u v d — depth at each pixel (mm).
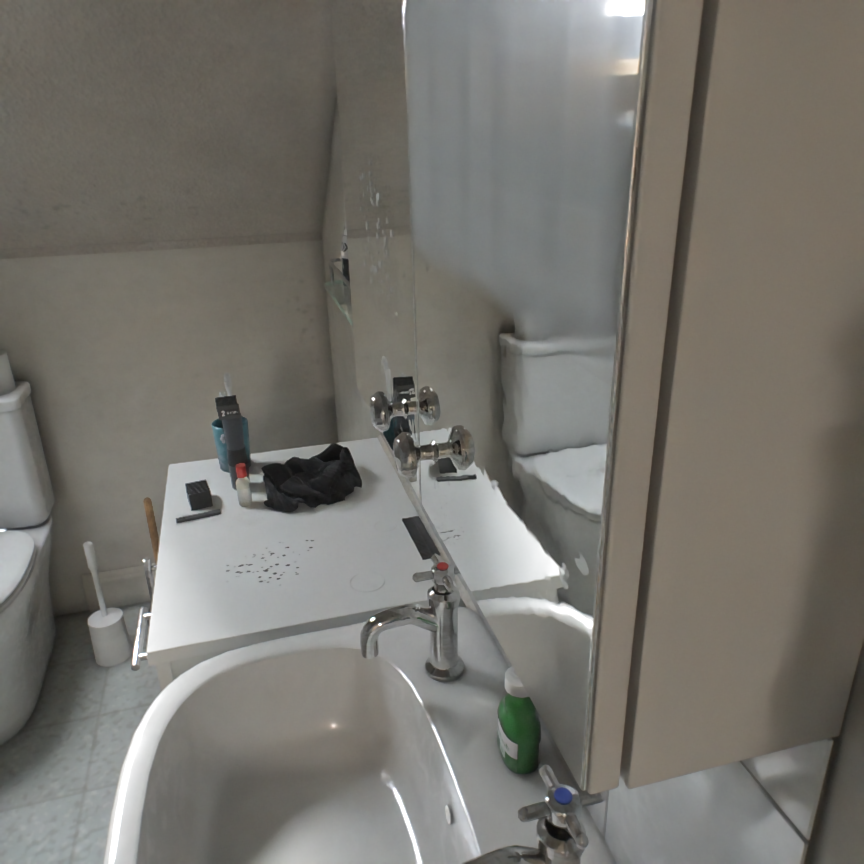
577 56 262
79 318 2057
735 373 277
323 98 1594
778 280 267
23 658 1913
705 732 352
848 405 298
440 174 439
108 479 2251
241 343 2201
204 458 2306
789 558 323
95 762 1830
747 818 463
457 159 405
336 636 957
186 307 2121
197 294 2115
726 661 337
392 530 1218
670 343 270
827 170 255
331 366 2303
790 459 301
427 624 850
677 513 296
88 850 1613
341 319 1964
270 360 2244
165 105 1532
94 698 2031
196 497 1291
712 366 273
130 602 2413
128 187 1773
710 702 345
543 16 284
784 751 419
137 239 1998
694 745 354
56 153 1615
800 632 343
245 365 2229
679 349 267
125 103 1507
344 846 837
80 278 2019
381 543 1182
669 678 332
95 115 1525
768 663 345
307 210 2007
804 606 337
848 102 248
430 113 443
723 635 330
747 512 306
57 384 2107
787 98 241
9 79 1399
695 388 275
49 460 2182
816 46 237
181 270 2079
